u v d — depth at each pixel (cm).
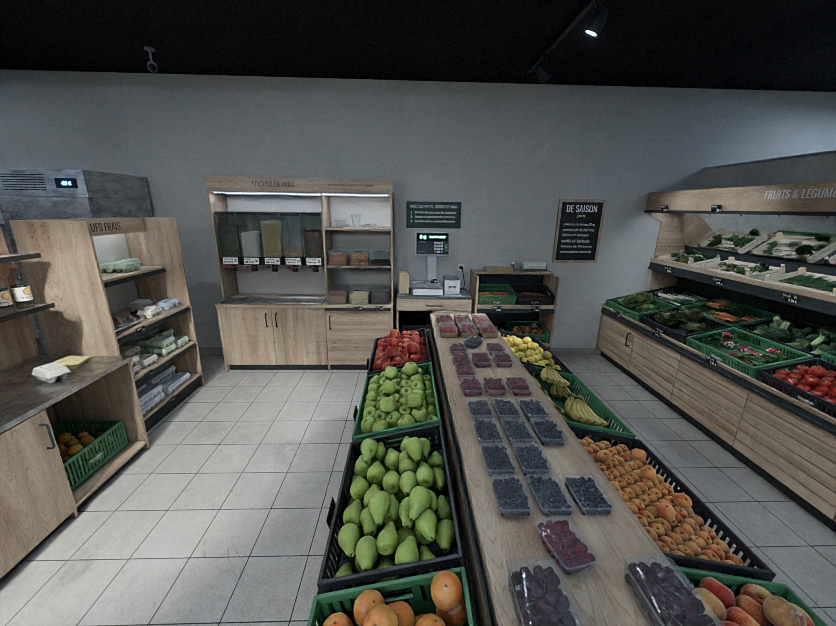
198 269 396.3
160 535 191.4
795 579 173.3
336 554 109.7
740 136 375.6
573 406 168.6
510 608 72.0
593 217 391.9
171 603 158.9
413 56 294.7
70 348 243.4
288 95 351.5
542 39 261.7
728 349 285.2
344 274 401.0
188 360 342.2
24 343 226.9
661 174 383.8
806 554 186.1
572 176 381.4
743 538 194.8
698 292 379.0
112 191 323.1
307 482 229.7
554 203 388.7
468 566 102.1
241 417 299.0
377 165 372.1
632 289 419.2
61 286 231.5
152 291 322.4
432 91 354.5
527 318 422.8
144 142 359.0
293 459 250.3
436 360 198.9
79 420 244.8
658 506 115.2
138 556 179.9
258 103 352.6
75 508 198.7
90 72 340.7
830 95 367.3
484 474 108.2
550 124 366.4
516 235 397.1
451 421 140.7
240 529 195.7
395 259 400.3
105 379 241.0
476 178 378.9
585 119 366.2
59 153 359.3
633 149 375.8
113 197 324.2
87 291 232.9
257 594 163.1
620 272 412.9
